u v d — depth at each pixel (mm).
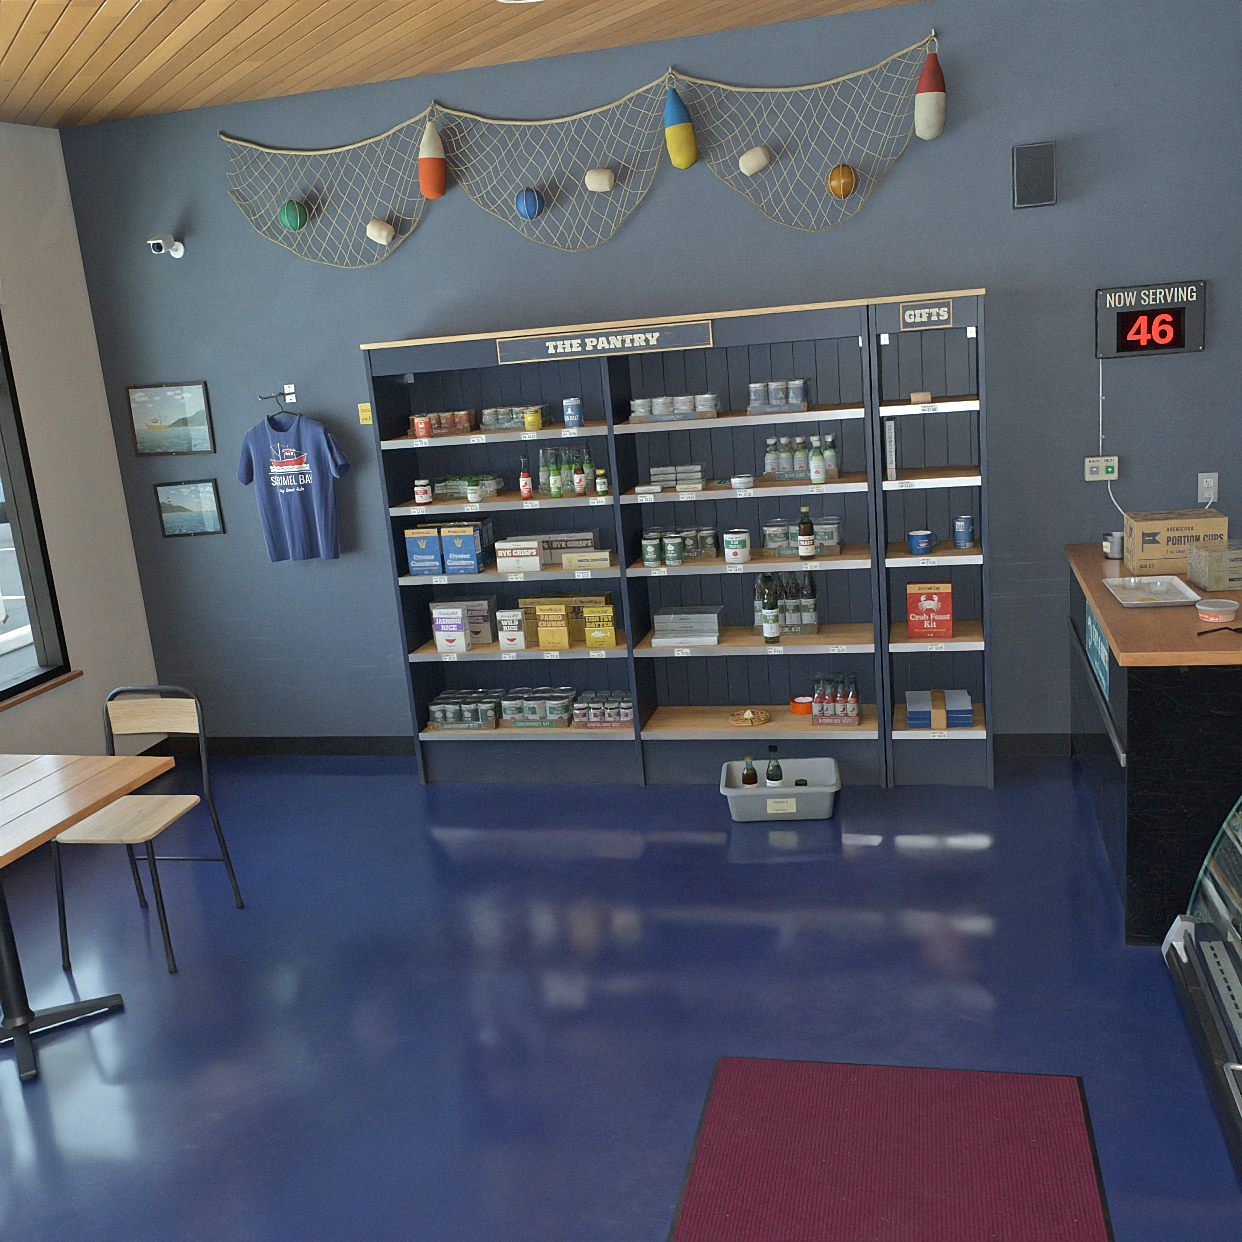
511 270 5292
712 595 5418
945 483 4717
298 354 5616
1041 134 4687
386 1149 3082
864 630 5163
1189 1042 3220
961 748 4982
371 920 4313
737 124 4934
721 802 5073
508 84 5107
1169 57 4527
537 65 5061
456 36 4446
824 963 3765
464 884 4530
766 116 4902
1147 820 3607
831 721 5137
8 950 3681
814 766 5043
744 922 4062
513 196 5214
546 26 4429
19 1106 3403
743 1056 3333
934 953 3766
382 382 5259
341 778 5757
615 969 3840
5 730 5209
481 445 5502
